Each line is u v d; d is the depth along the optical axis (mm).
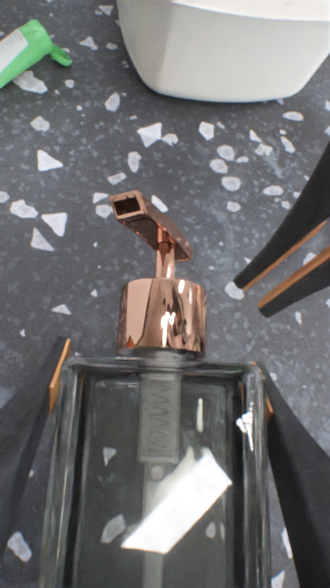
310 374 377
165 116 487
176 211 431
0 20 513
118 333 152
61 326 358
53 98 471
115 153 451
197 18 386
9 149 430
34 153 433
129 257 398
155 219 148
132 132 468
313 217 94
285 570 307
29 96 466
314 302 411
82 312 367
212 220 434
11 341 346
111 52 520
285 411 124
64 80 486
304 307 406
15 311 357
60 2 547
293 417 122
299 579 94
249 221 441
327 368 382
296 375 374
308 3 369
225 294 398
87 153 445
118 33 539
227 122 500
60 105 468
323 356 387
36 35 441
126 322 148
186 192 444
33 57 451
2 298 360
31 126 448
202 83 463
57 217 404
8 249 381
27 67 457
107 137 459
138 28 424
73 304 369
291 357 381
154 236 162
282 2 363
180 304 145
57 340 139
